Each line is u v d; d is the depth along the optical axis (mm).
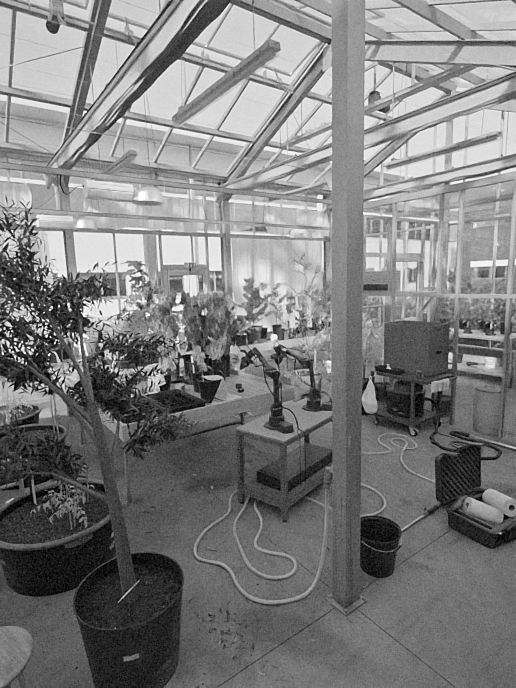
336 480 2242
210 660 2031
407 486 3640
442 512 3227
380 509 3296
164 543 2953
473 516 2932
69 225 5561
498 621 2205
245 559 2726
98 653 1776
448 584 2479
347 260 2007
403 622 2218
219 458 4334
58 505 2896
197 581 2569
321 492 3585
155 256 7465
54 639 2180
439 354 4735
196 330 4578
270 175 6773
